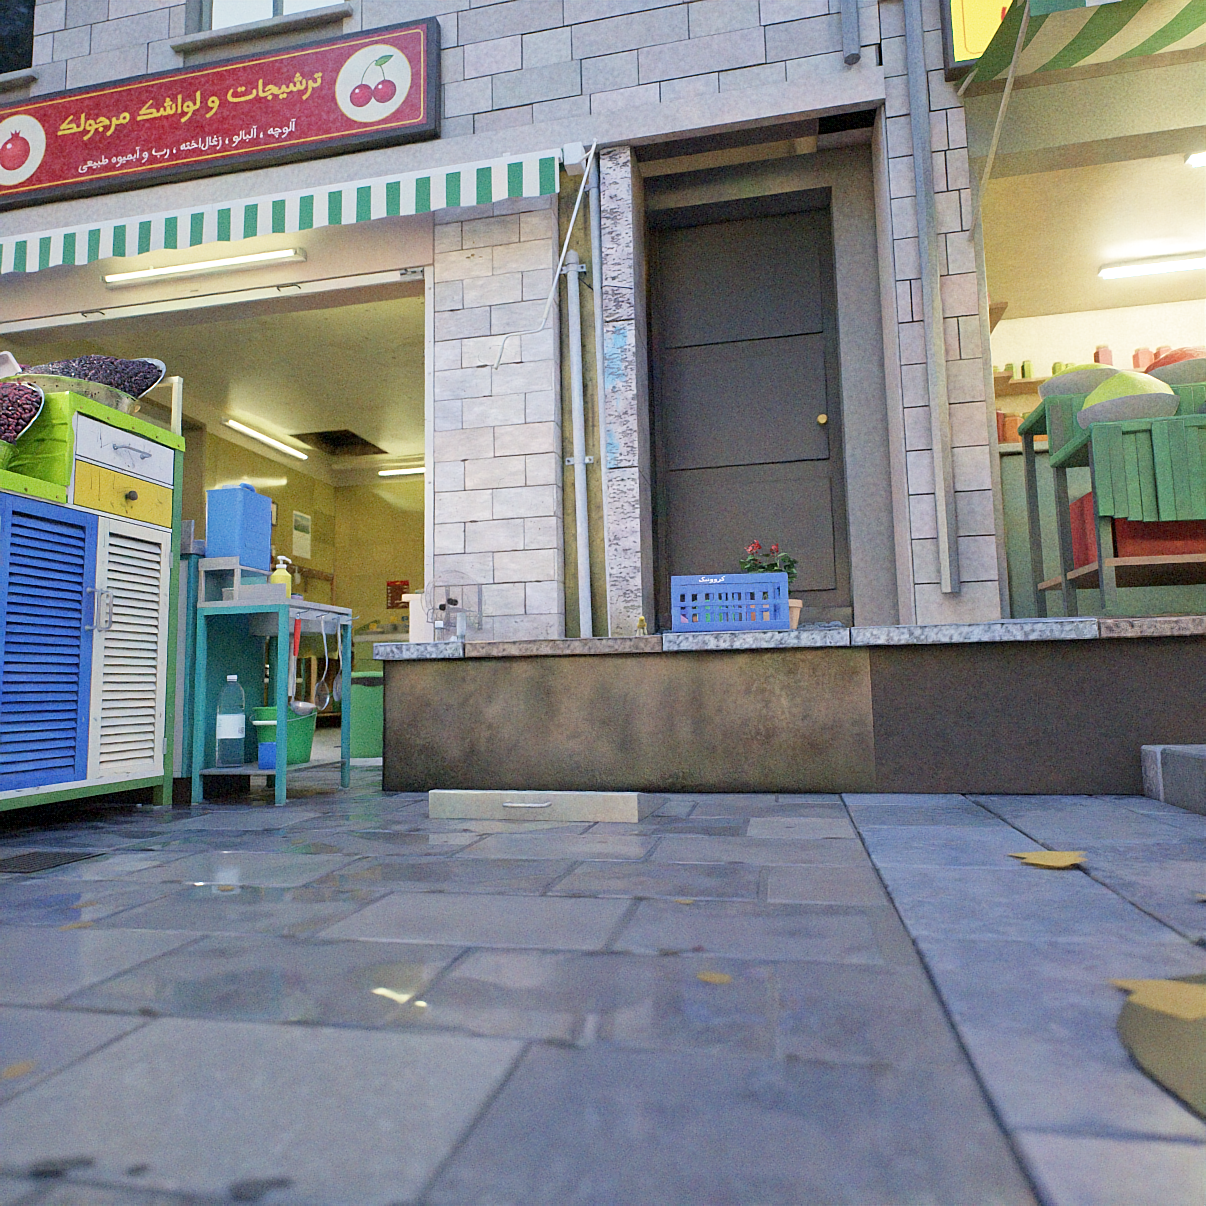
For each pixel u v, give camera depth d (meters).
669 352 4.599
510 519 4.040
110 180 4.639
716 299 4.560
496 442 4.094
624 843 1.905
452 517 4.105
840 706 2.698
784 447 4.402
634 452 3.942
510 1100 0.731
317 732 7.412
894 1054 0.805
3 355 2.620
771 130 4.170
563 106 4.181
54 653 2.283
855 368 4.178
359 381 6.472
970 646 2.639
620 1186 0.602
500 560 4.027
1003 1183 0.596
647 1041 0.847
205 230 4.305
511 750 2.917
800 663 2.734
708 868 1.629
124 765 2.492
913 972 1.028
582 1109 0.713
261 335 5.600
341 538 8.782
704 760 2.770
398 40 4.332
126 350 5.795
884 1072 0.768
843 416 4.214
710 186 4.434
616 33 4.166
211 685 2.883
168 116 4.596
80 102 4.736
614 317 4.030
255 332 5.552
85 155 4.691
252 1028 0.900
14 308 4.790
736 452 4.453
